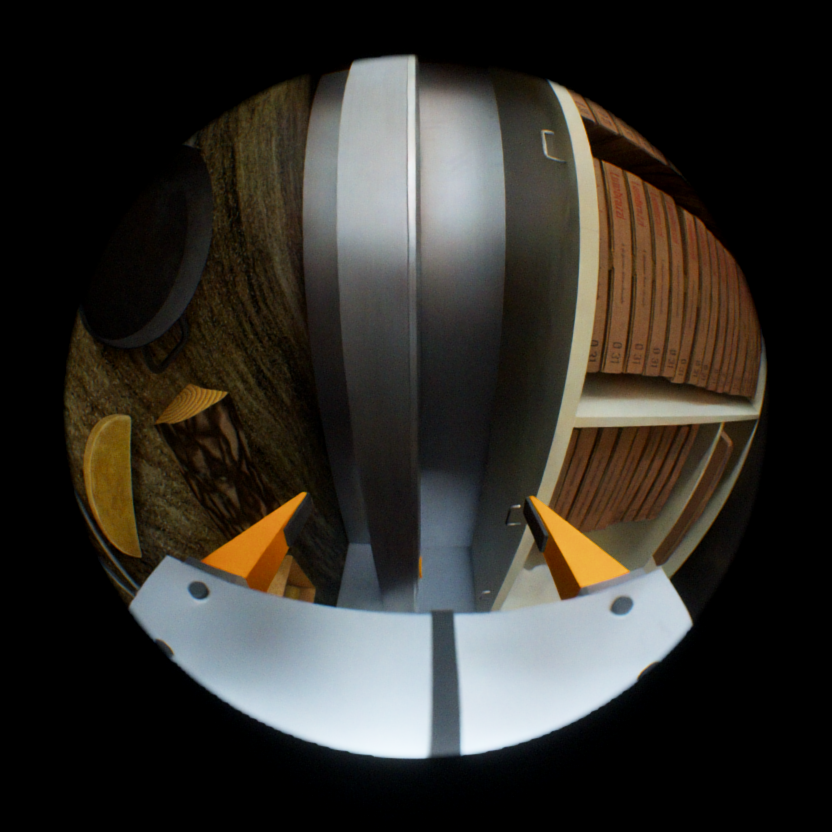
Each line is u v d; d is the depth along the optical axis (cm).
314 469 84.0
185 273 26.7
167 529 25.5
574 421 41.3
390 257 41.1
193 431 28.2
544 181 35.2
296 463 71.3
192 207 23.7
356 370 49.6
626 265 33.0
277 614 5.0
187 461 29.5
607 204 29.8
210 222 26.2
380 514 65.0
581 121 19.5
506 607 88.2
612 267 33.2
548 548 10.9
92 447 13.0
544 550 11.2
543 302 45.1
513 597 91.6
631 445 54.1
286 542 11.5
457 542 114.1
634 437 53.1
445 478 98.1
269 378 57.5
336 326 76.2
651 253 32.1
